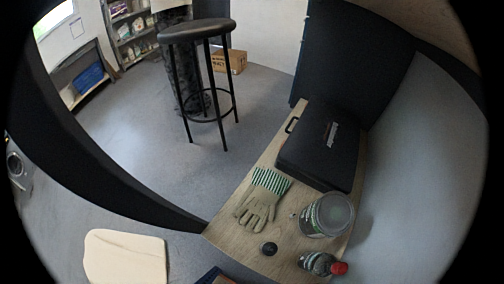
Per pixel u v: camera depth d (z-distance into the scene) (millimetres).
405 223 199
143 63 1904
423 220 136
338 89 747
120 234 483
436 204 114
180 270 448
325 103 769
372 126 790
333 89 768
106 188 101
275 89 1312
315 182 525
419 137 283
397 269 115
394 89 504
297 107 885
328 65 692
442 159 143
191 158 851
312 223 367
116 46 1396
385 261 177
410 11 90
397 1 94
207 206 678
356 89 671
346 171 503
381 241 253
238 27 1425
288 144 586
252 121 1049
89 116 1113
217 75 1465
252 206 500
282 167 589
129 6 1342
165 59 732
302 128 642
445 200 87
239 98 1212
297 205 522
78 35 832
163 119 1055
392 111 553
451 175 93
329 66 692
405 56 358
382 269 163
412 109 360
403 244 157
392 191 344
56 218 330
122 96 1307
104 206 101
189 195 708
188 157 854
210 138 948
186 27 392
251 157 867
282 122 1049
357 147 577
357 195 526
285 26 1160
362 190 584
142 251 461
